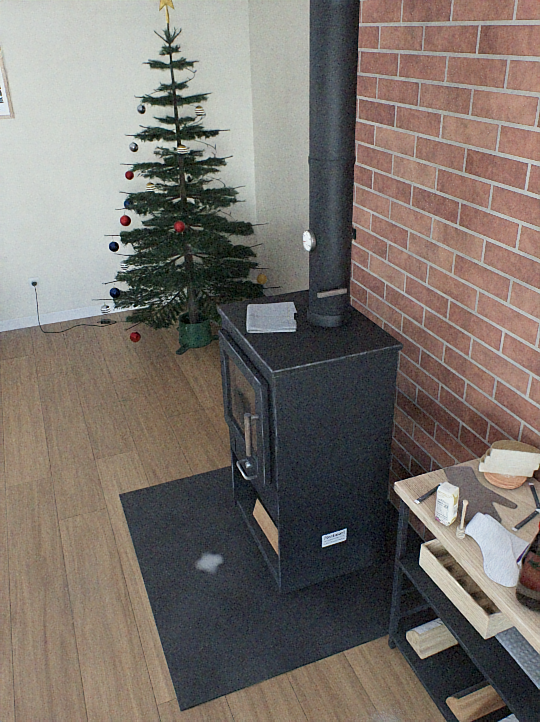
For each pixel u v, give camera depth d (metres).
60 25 3.616
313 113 1.768
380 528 2.241
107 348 3.951
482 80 1.662
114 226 4.201
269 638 2.056
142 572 2.318
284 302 2.176
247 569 2.317
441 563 1.774
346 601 2.178
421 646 1.899
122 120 3.946
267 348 1.906
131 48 3.796
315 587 2.236
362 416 1.987
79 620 2.146
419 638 1.893
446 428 2.134
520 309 1.695
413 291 2.162
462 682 1.837
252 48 4.001
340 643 2.032
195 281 3.527
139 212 3.414
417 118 1.955
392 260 2.250
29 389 3.529
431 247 2.016
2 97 3.657
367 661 1.980
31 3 3.523
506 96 1.594
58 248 4.131
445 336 2.037
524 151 1.573
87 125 3.886
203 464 2.886
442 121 1.848
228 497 2.672
